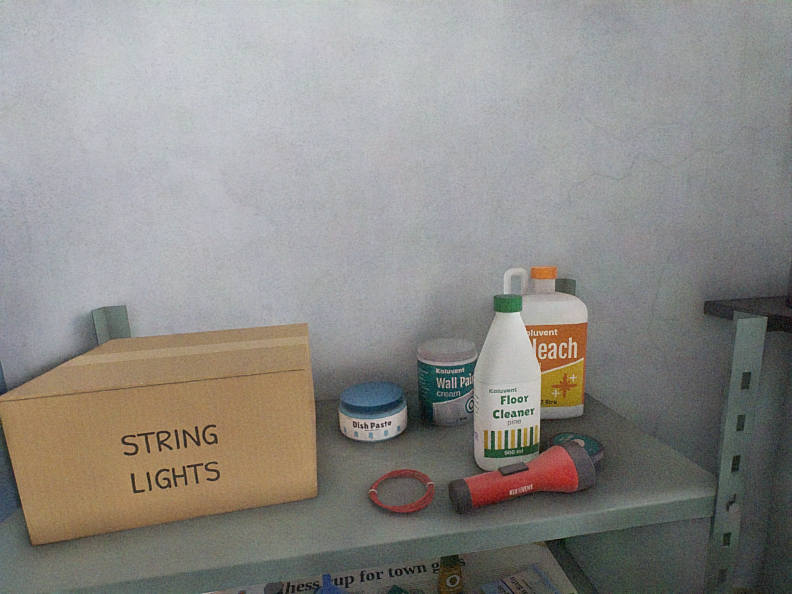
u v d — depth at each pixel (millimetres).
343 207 741
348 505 475
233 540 427
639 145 800
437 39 711
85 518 437
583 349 645
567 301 628
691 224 848
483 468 532
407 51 708
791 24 800
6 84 633
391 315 790
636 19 755
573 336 636
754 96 816
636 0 748
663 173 818
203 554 410
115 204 686
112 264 702
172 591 391
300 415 468
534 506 460
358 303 777
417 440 617
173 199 697
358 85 707
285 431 467
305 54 686
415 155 742
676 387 917
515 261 807
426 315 801
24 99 640
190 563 399
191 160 690
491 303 816
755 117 825
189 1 648
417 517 450
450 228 776
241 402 451
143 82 659
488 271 803
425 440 616
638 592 1011
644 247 842
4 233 670
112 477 436
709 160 827
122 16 639
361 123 719
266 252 736
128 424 429
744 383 457
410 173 747
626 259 841
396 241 766
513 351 502
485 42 724
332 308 771
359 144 725
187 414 441
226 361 487
